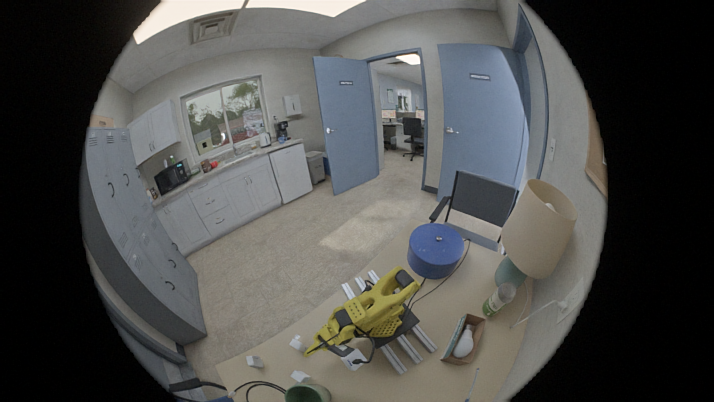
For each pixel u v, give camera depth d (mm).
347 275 1302
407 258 531
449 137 1564
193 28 465
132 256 323
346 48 2086
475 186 825
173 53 601
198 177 1487
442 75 1261
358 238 1687
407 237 634
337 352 206
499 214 722
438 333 281
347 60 1816
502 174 1197
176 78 1039
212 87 1609
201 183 1500
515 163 1059
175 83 1067
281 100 2425
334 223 1959
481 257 450
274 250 1643
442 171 1812
